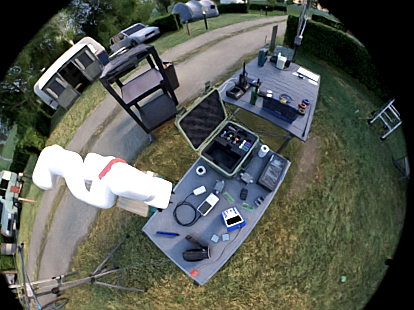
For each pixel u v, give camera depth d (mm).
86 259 1331
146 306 984
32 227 2217
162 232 649
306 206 976
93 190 240
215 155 713
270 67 748
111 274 1195
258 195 606
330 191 932
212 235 599
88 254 1362
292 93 617
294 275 794
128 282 1126
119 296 1074
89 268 1282
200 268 554
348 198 826
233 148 627
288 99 606
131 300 1032
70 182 230
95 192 239
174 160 1482
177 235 629
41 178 206
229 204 628
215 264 546
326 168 1013
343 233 742
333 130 1089
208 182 690
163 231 660
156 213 702
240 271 958
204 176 706
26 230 2406
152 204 357
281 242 948
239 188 641
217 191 647
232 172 625
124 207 815
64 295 1190
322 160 1052
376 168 716
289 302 693
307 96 584
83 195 234
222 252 560
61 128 3479
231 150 633
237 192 637
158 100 1665
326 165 1008
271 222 1027
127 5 4446
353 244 642
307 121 528
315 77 612
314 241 845
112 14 6713
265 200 589
